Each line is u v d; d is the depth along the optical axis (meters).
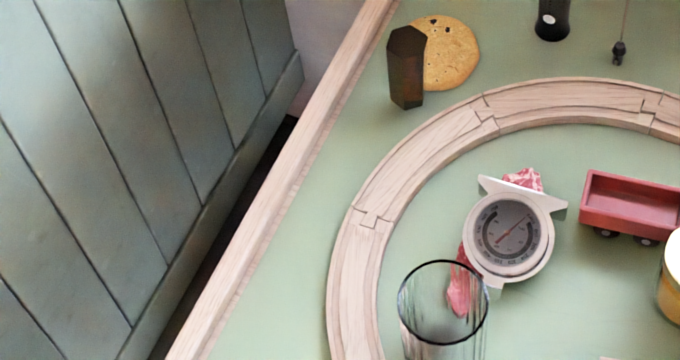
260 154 1.513
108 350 1.296
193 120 1.305
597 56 1.012
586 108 0.975
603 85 0.985
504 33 1.036
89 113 1.093
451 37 1.025
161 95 1.214
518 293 0.905
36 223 1.068
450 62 1.012
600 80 0.985
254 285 0.935
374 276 0.914
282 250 0.948
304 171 0.986
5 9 0.920
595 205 0.907
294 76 1.535
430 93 1.012
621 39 0.978
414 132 0.979
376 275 0.914
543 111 0.979
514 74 1.012
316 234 0.952
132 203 1.233
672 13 1.027
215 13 1.268
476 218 0.897
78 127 1.081
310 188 0.976
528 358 0.877
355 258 0.924
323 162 0.988
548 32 1.016
